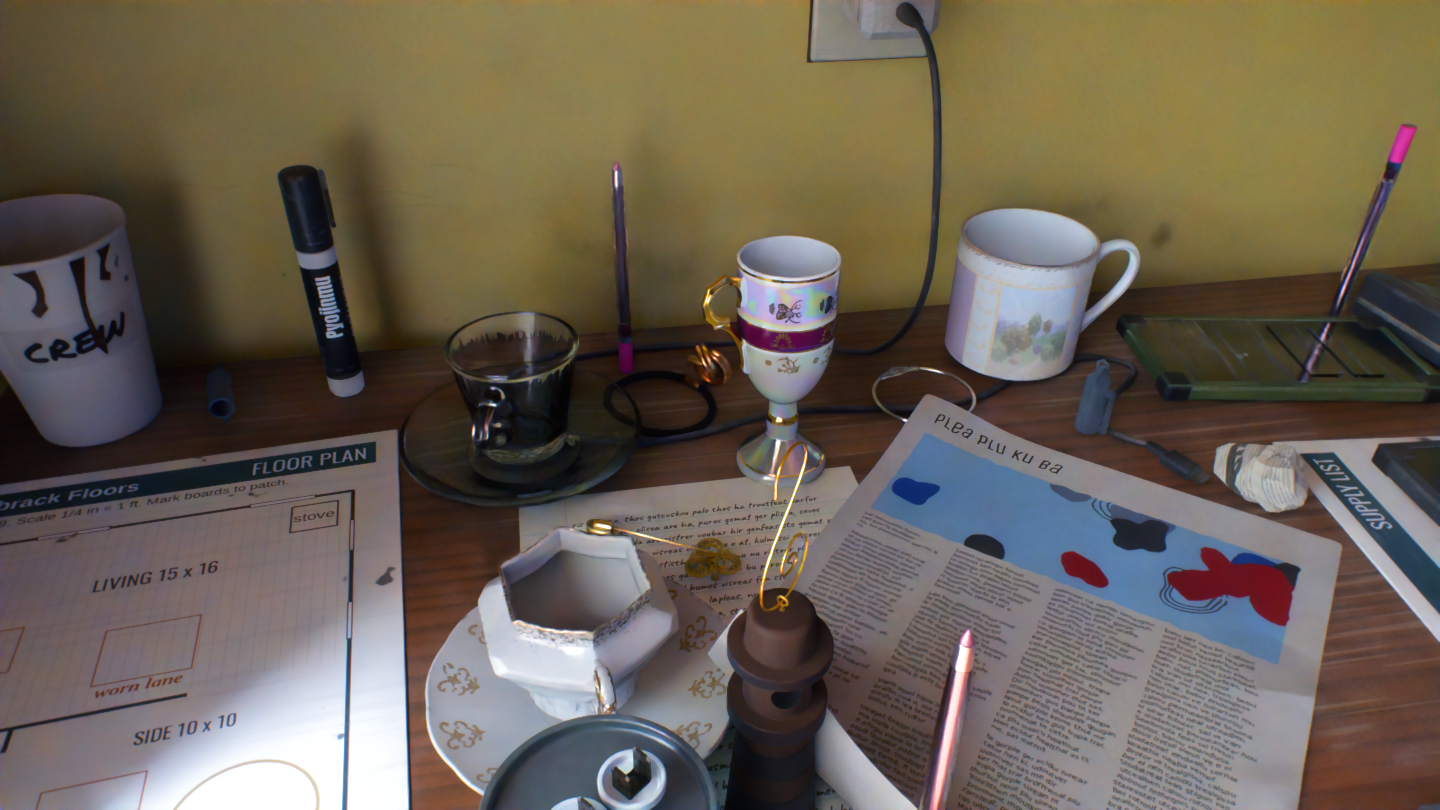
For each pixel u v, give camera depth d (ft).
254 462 1.768
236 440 1.826
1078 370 2.041
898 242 2.241
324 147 1.917
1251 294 2.298
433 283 2.104
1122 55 2.092
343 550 1.595
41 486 1.712
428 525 1.651
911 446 1.818
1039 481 1.755
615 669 1.173
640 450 1.815
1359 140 2.304
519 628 1.179
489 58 1.880
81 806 1.238
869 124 2.078
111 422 1.795
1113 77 2.116
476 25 1.845
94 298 1.673
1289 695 1.393
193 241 1.972
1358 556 1.619
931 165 2.153
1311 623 1.501
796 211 2.157
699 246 2.163
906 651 1.439
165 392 1.944
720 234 2.156
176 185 1.909
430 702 1.297
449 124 1.933
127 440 1.823
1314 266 2.478
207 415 1.886
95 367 1.727
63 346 1.677
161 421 1.870
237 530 1.630
